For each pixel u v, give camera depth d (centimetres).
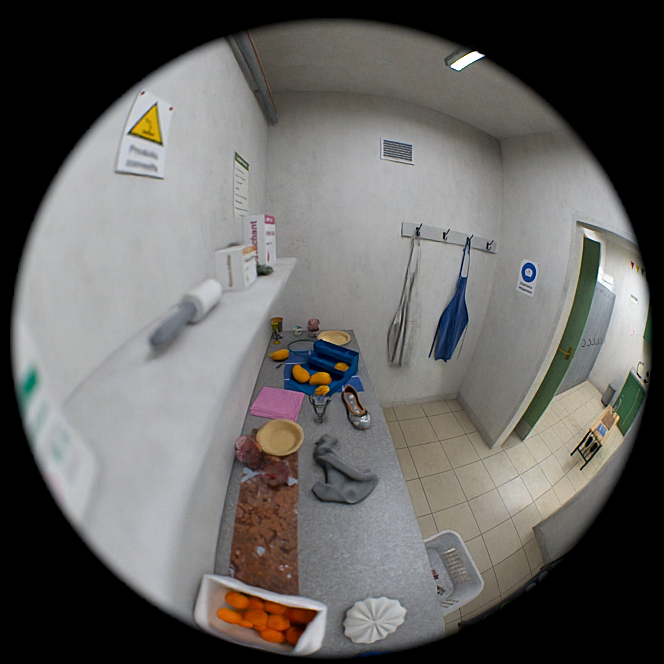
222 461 59.4
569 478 89.0
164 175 28.0
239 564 34.2
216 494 49.6
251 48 19.7
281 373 119.0
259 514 50.8
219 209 59.4
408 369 197.0
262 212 118.1
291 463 69.9
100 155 9.2
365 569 35.9
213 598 16.7
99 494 5.9
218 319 32.9
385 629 14.9
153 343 19.9
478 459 147.7
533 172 79.6
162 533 6.1
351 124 100.0
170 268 38.4
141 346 24.3
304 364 119.7
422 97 76.5
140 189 22.7
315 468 68.6
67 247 10.8
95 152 7.7
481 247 144.1
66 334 12.8
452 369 203.2
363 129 102.1
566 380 186.8
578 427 137.5
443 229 137.4
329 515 52.6
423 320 174.3
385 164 115.8
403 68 48.2
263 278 60.1
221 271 46.0
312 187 122.0
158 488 8.7
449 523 102.2
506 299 146.2
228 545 39.2
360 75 63.0
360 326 172.6
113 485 7.2
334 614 22.3
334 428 85.9
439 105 80.6
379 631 14.4
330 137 104.7
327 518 51.7
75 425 9.6
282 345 146.9
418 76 52.9
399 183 122.8
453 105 74.3
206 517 39.8
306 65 52.5
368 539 44.9
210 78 22.1
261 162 99.2
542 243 96.9
